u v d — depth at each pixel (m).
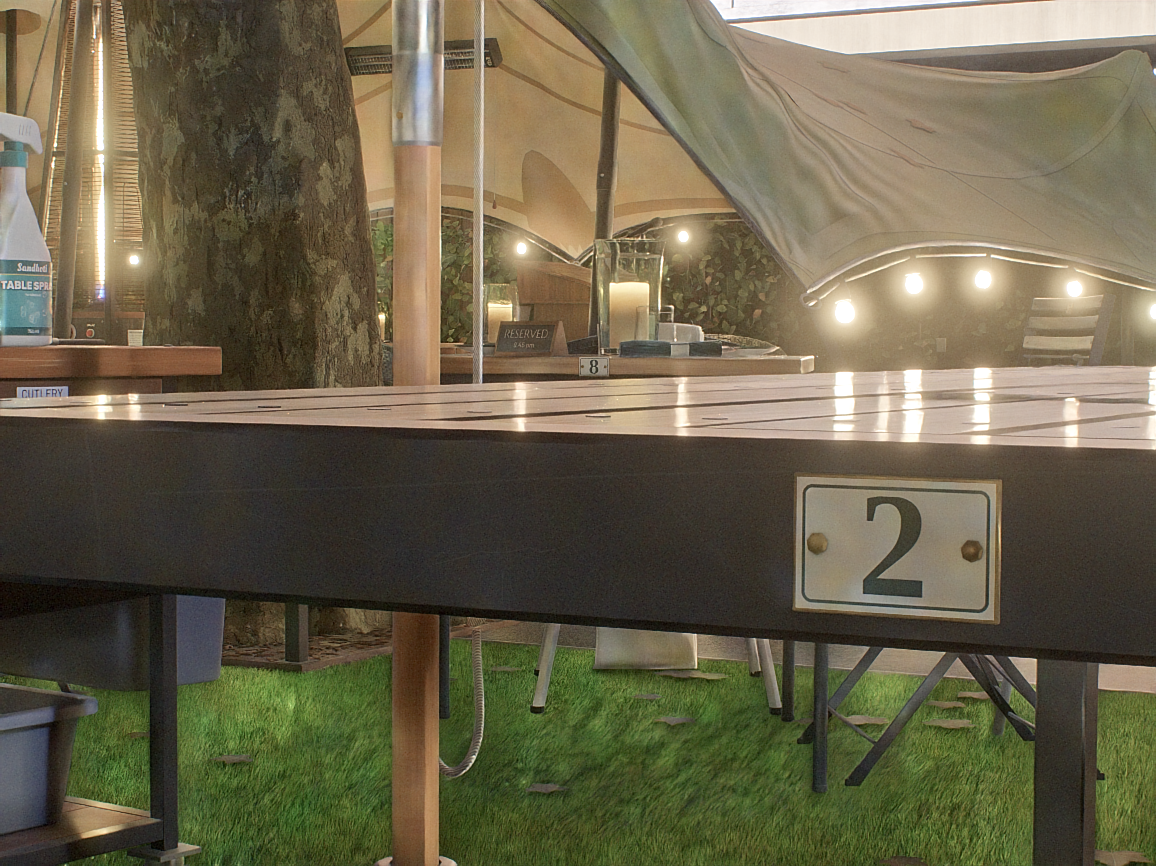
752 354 4.028
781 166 5.649
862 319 11.882
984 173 7.767
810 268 5.197
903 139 7.657
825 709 3.774
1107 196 8.188
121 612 2.820
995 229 6.839
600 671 5.211
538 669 5.057
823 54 8.845
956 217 6.650
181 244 5.673
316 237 5.698
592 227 12.093
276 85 5.635
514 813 3.599
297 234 5.668
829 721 4.533
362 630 5.689
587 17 5.767
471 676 5.091
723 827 3.546
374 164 12.422
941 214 6.531
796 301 12.090
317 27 5.720
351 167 5.811
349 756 4.097
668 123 5.487
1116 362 11.137
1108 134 8.511
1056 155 8.330
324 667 5.180
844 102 7.815
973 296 11.523
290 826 3.512
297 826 3.514
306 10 5.695
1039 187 7.975
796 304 12.313
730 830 3.524
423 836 1.789
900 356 12.042
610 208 6.075
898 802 3.721
